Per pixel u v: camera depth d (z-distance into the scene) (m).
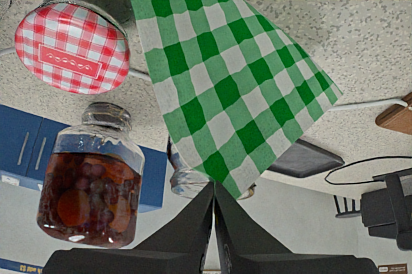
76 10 0.126
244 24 0.156
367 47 0.207
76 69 0.166
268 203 2.367
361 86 0.261
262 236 0.077
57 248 1.335
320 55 0.227
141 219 1.696
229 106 0.145
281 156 0.455
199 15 0.137
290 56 0.172
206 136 0.136
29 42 0.139
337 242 2.781
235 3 0.155
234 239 0.075
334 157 0.422
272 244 0.072
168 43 0.117
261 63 0.158
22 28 0.128
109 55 0.154
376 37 0.194
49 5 0.124
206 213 0.094
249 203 2.245
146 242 0.073
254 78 0.154
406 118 0.278
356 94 0.276
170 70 0.119
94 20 0.131
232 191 0.131
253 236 0.077
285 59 0.169
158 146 0.452
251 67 0.154
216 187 0.115
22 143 1.121
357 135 0.370
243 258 0.060
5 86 0.293
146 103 0.326
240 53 0.152
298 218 2.528
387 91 0.262
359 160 0.465
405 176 0.557
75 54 0.152
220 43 0.147
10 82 0.285
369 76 0.244
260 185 2.387
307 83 0.174
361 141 0.388
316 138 0.389
